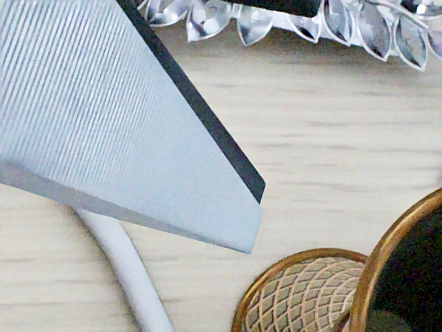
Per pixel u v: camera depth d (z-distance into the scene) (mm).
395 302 211
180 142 54
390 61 271
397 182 266
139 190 50
